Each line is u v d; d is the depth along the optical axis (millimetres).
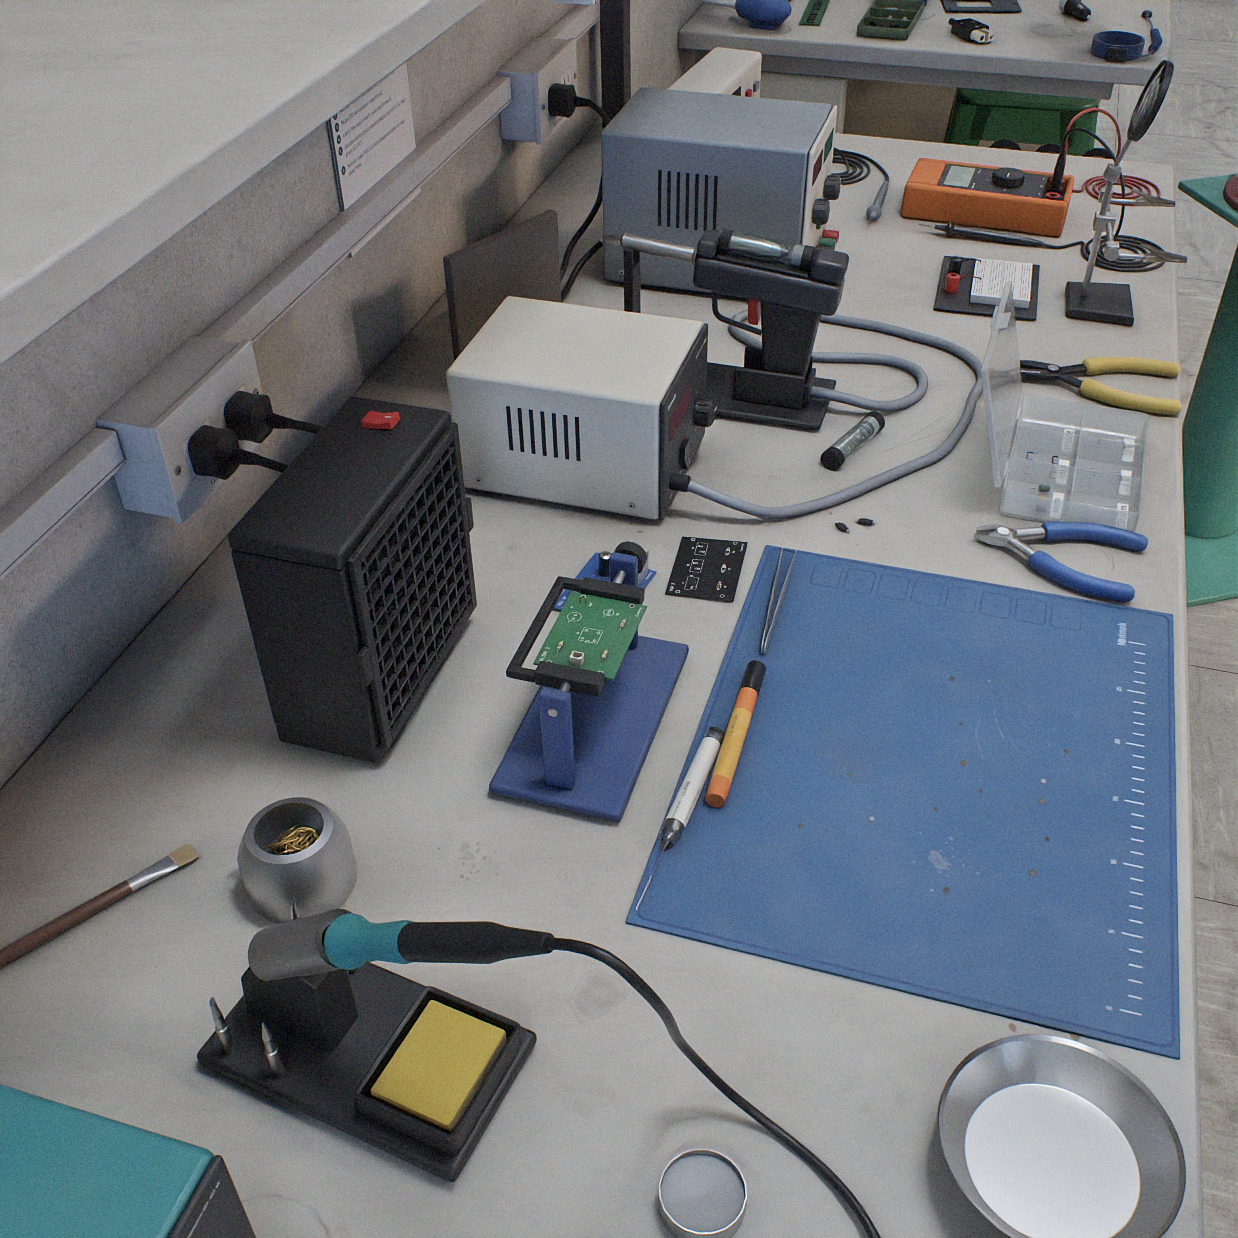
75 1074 661
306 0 628
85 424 828
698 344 1008
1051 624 912
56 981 703
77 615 855
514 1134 633
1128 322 1239
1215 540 2185
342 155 1070
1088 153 1598
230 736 843
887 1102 643
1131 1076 618
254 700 868
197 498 881
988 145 2976
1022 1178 600
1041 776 803
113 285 829
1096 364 1164
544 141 1384
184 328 910
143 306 862
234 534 726
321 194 1054
